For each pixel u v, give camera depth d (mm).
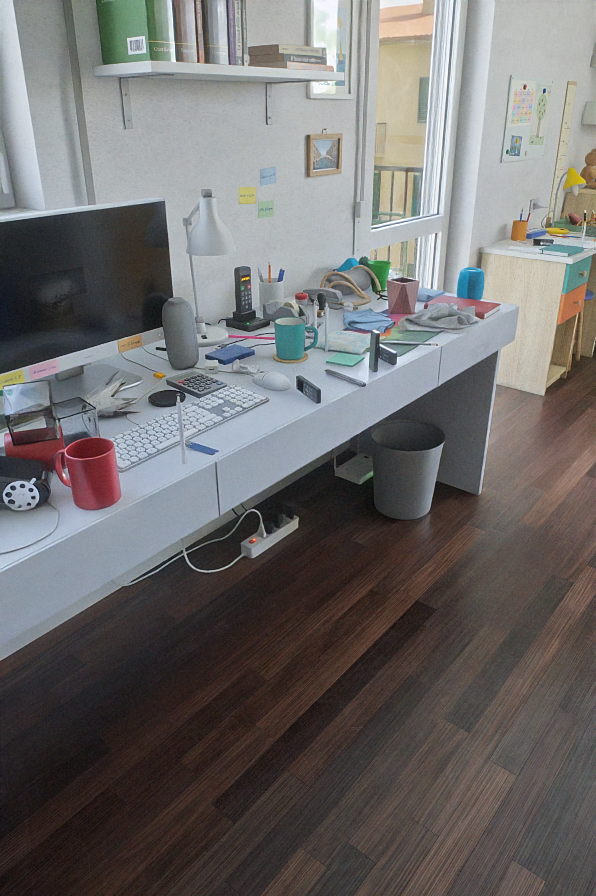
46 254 1389
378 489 2442
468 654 1832
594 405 3369
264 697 1703
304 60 1828
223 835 1373
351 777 1494
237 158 1978
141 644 1876
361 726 1620
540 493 2599
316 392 1476
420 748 1562
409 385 1774
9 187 1606
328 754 1549
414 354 1789
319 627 1935
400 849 1343
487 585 2099
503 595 2055
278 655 1836
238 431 1367
